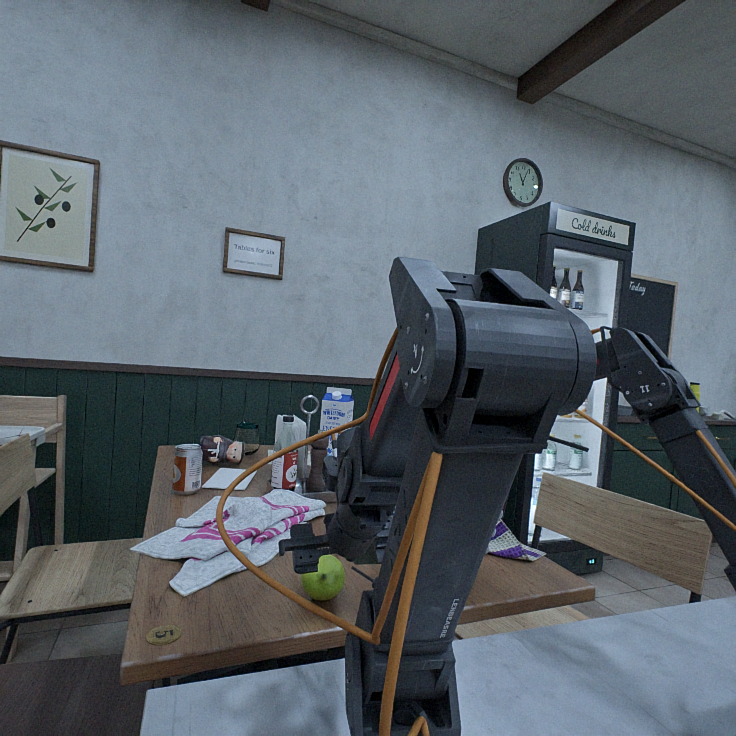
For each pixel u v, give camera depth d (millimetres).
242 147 2300
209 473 1327
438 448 223
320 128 2439
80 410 2101
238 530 871
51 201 2017
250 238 2337
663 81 2746
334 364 2548
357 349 2593
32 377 2027
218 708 428
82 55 2030
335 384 2547
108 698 849
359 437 427
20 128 1965
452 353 212
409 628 310
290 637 602
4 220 1960
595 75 2739
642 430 2821
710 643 599
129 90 2105
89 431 2120
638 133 3258
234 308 2334
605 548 1255
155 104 2147
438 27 2446
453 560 283
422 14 2363
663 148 3382
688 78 2701
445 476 249
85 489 2129
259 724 414
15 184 1966
